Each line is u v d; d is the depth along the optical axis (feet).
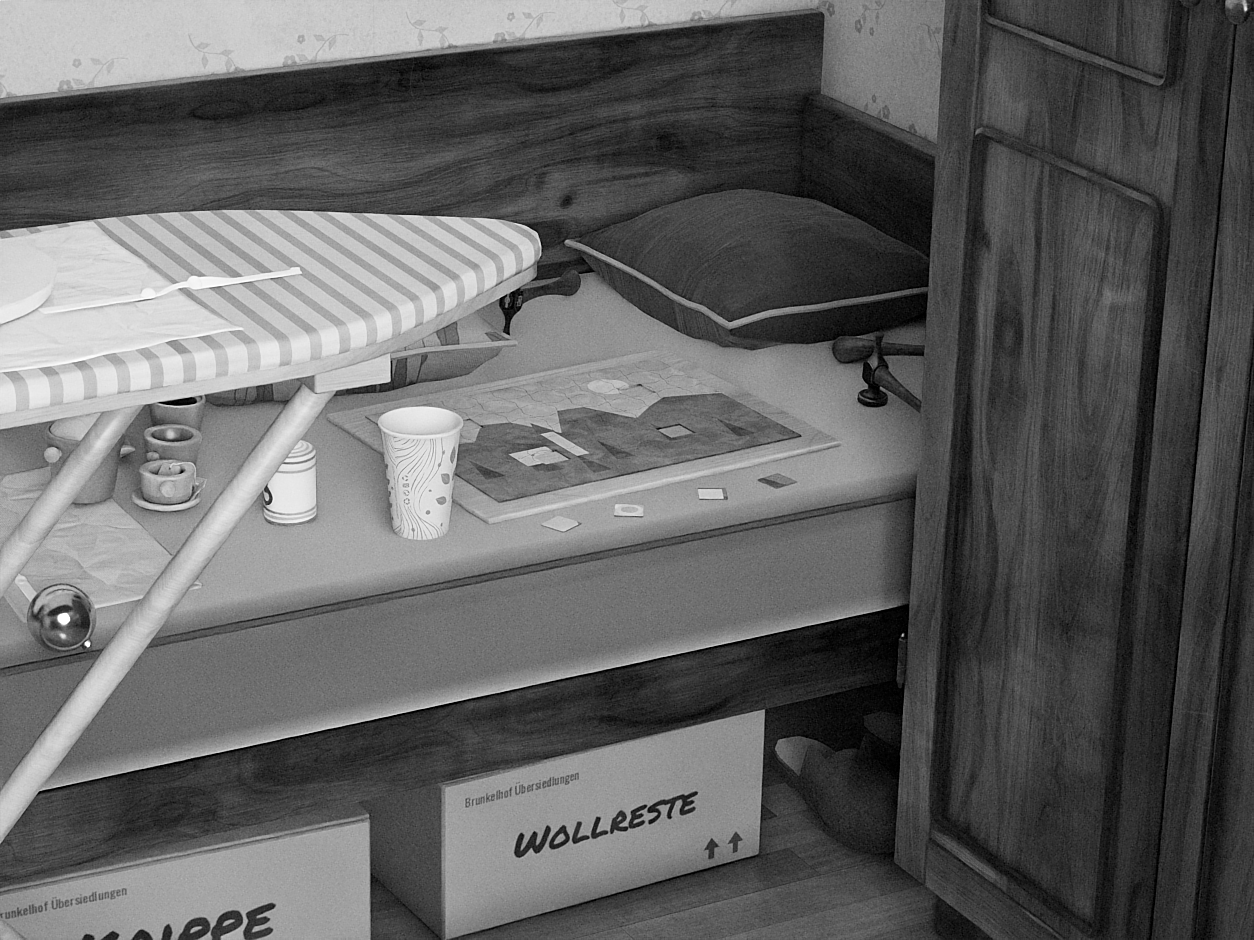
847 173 12.478
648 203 12.493
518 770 10.327
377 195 11.891
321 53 11.761
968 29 9.246
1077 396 9.085
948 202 9.481
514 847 10.423
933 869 10.167
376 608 9.484
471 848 10.331
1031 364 9.261
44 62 11.242
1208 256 8.439
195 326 7.267
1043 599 9.400
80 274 7.608
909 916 10.629
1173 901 9.044
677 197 12.550
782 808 11.336
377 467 10.365
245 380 7.195
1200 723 8.799
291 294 7.506
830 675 10.511
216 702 9.306
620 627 9.938
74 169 11.260
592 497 10.121
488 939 10.426
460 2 11.974
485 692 9.800
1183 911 9.009
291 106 11.594
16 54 11.181
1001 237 9.291
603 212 12.404
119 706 9.151
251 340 7.194
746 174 12.675
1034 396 9.273
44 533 8.040
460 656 9.677
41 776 7.431
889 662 10.619
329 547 9.734
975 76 9.259
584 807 10.522
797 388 11.156
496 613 9.690
